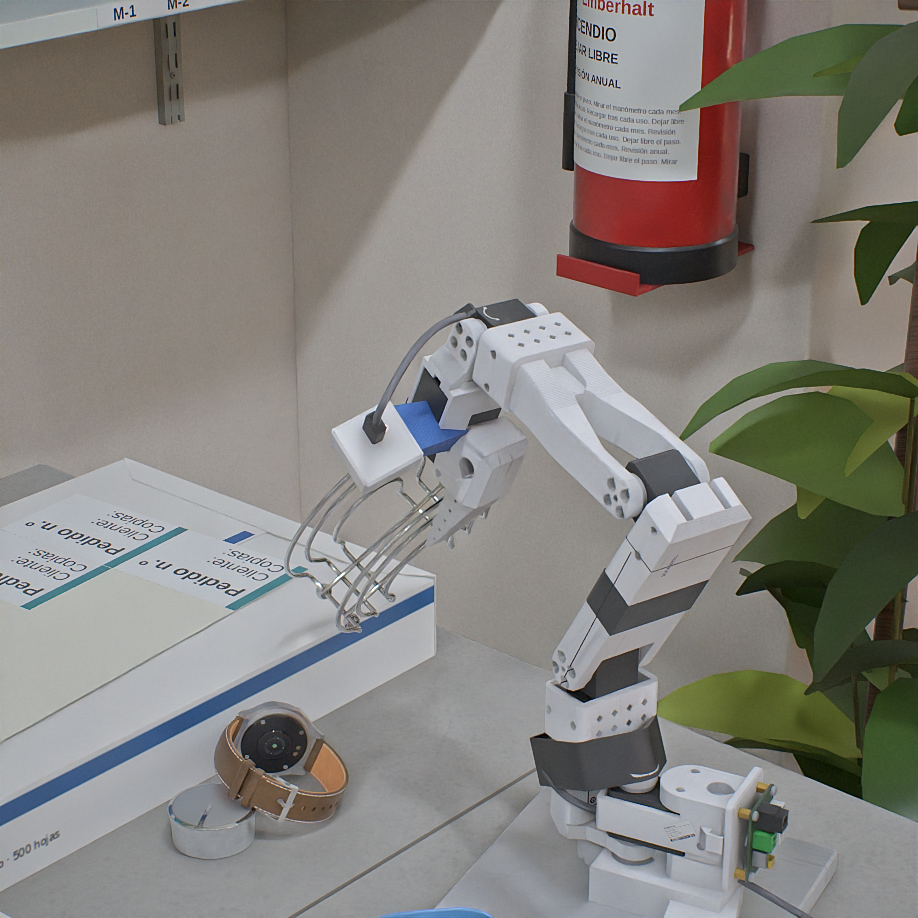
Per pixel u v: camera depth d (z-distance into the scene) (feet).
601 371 3.666
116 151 7.268
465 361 3.726
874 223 5.684
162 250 7.539
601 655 3.622
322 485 8.291
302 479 8.359
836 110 6.360
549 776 3.798
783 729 5.852
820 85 5.348
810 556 6.009
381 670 4.585
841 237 6.570
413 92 7.377
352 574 4.666
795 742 5.752
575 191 6.365
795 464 5.441
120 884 3.916
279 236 7.953
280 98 7.775
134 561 4.709
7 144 6.923
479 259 7.400
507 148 7.169
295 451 8.322
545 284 7.233
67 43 6.997
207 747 4.223
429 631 4.680
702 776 3.705
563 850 3.934
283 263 8.005
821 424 5.521
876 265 5.915
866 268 5.917
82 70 7.071
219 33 7.476
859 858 3.996
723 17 6.025
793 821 4.110
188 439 7.873
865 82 4.247
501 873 3.867
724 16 6.026
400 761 4.309
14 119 6.918
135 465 5.190
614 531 7.353
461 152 7.311
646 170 6.140
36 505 4.986
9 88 6.872
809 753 5.849
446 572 7.970
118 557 4.728
